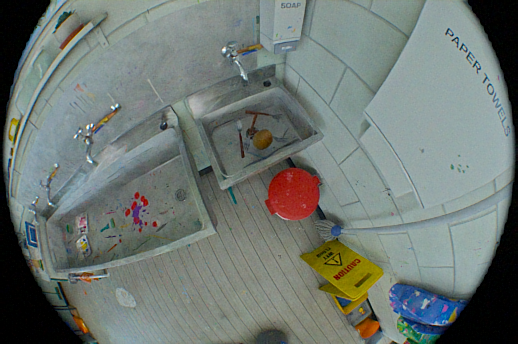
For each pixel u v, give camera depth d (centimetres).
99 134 45.4
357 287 50.9
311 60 54.0
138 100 48.1
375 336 45.2
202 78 57.5
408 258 34.9
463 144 9.6
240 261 101.3
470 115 6.9
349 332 61.6
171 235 62.7
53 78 13.7
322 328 69.6
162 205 68.8
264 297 88.1
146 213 66.5
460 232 12.6
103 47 23.7
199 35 41.4
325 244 99.7
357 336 56.2
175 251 102.2
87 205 61.0
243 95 68.6
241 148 69.9
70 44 9.8
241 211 117.8
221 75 61.0
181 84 54.5
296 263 99.9
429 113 15.5
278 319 78.1
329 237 82.9
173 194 71.4
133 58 34.4
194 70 52.4
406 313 19.8
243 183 127.2
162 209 67.9
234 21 42.4
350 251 75.8
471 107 6.3
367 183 53.6
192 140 87.2
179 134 60.6
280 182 88.4
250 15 42.5
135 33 28.2
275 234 110.1
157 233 62.5
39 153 19.3
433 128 15.5
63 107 23.9
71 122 30.6
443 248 18.2
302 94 71.8
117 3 16.2
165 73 46.6
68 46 9.6
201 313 78.8
